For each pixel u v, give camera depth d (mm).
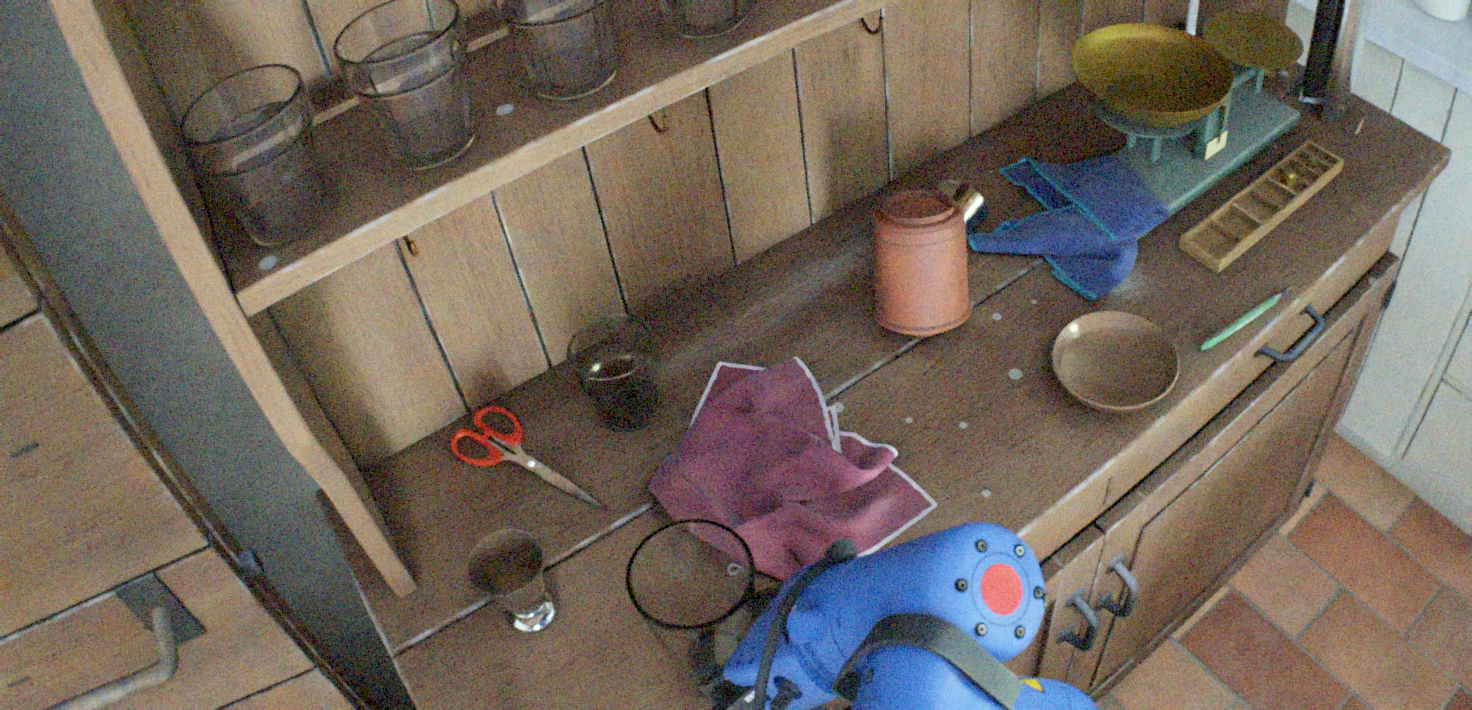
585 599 858
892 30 1101
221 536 663
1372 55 1423
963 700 465
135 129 497
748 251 1145
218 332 589
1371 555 1693
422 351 954
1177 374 931
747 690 637
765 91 1042
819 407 984
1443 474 1631
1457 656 1501
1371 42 1414
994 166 1229
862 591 544
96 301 741
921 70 1159
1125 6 1327
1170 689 1580
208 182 686
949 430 954
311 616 1053
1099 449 916
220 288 576
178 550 622
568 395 1033
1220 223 1093
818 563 603
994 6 1175
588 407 1019
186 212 540
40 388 508
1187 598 1504
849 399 994
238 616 681
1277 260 1063
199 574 642
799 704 614
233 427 882
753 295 1111
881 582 531
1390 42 1354
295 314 851
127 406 576
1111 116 1064
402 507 946
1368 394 1717
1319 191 1138
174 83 688
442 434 1010
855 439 947
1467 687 1453
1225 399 1138
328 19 741
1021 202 1176
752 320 1084
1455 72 1274
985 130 1283
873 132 1164
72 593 591
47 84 636
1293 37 1152
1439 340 1525
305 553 1006
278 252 615
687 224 1072
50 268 701
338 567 1043
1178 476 1116
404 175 659
